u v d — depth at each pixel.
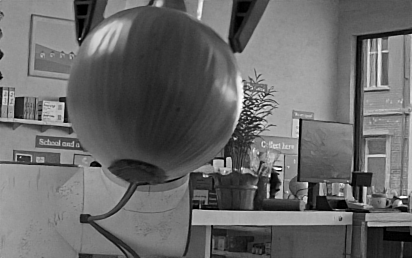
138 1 1.075
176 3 0.434
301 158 5.181
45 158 10.237
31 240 1.161
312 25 12.991
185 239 1.206
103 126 0.392
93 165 4.045
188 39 0.395
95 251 1.209
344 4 13.272
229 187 4.415
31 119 9.842
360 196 5.606
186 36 0.395
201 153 0.404
